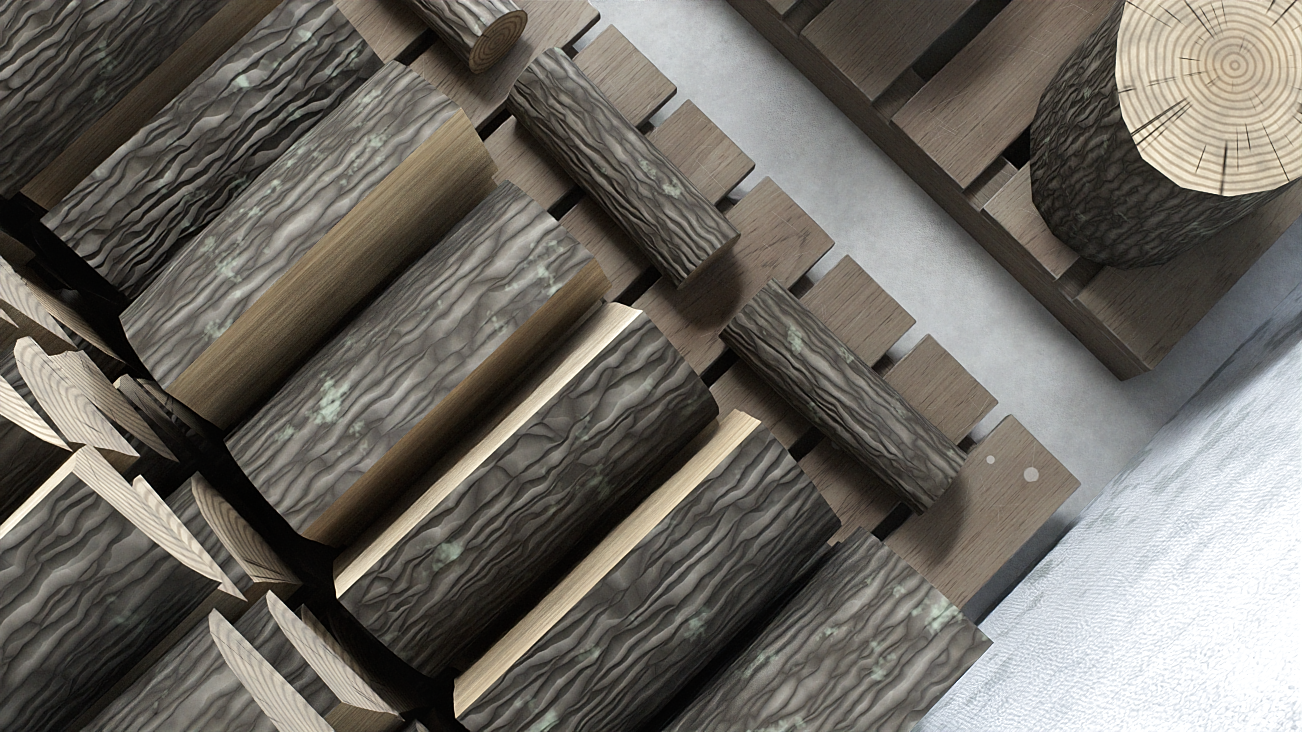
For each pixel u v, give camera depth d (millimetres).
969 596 1279
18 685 652
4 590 636
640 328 816
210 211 944
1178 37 1077
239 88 928
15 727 664
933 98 1327
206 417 858
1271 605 758
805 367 1234
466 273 832
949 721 1115
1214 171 1062
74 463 658
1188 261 1303
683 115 1346
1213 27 1079
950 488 1293
